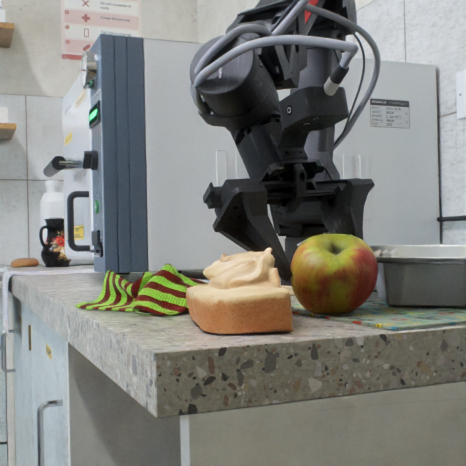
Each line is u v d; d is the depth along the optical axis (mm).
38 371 1242
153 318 605
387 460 478
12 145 2424
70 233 1201
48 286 1121
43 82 2474
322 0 829
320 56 868
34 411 1325
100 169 1111
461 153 1293
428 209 1332
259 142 636
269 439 444
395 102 1306
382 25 1524
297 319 573
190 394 424
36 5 2468
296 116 577
